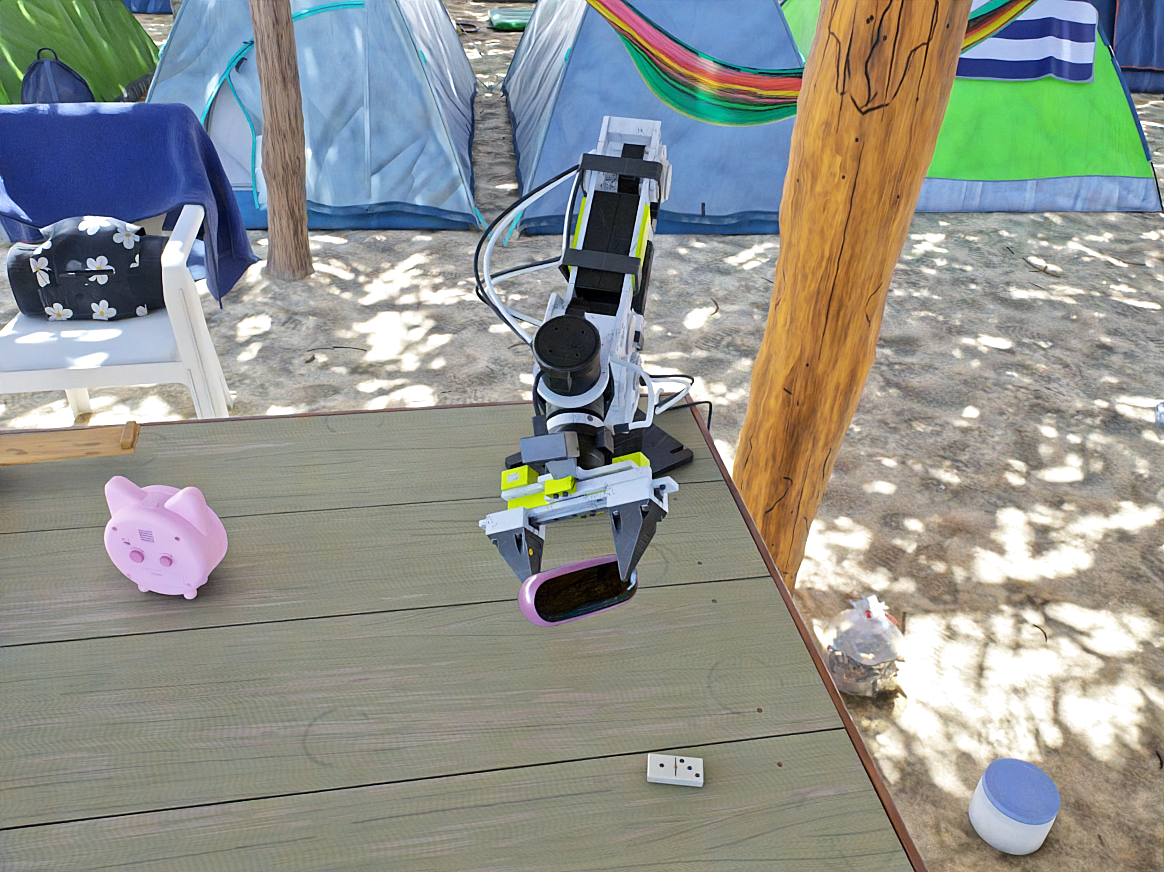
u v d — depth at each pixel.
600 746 0.846
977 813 1.616
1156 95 6.033
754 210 3.783
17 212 2.171
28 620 0.944
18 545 1.034
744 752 0.847
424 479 1.162
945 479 2.492
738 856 0.763
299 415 1.267
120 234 2.113
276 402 2.670
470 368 2.869
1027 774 1.611
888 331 3.178
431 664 0.918
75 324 2.138
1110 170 4.204
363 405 2.670
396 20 3.665
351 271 3.387
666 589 1.017
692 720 0.874
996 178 4.156
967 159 4.132
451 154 3.675
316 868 0.741
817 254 1.566
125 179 2.246
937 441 2.642
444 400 2.713
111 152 2.226
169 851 0.748
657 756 0.829
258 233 3.655
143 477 1.143
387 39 3.663
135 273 2.132
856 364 1.686
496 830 0.774
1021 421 2.737
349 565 1.029
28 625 0.939
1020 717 1.848
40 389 1.983
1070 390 2.898
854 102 1.420
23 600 0.967
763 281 3.467
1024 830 1.555
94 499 1.105
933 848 1.608
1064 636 2.032
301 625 0.953
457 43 5.067
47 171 2.213
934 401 2.812
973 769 1.743
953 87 4.111
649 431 1.249
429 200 3.692
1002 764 1.625
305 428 1.243
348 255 3.497
